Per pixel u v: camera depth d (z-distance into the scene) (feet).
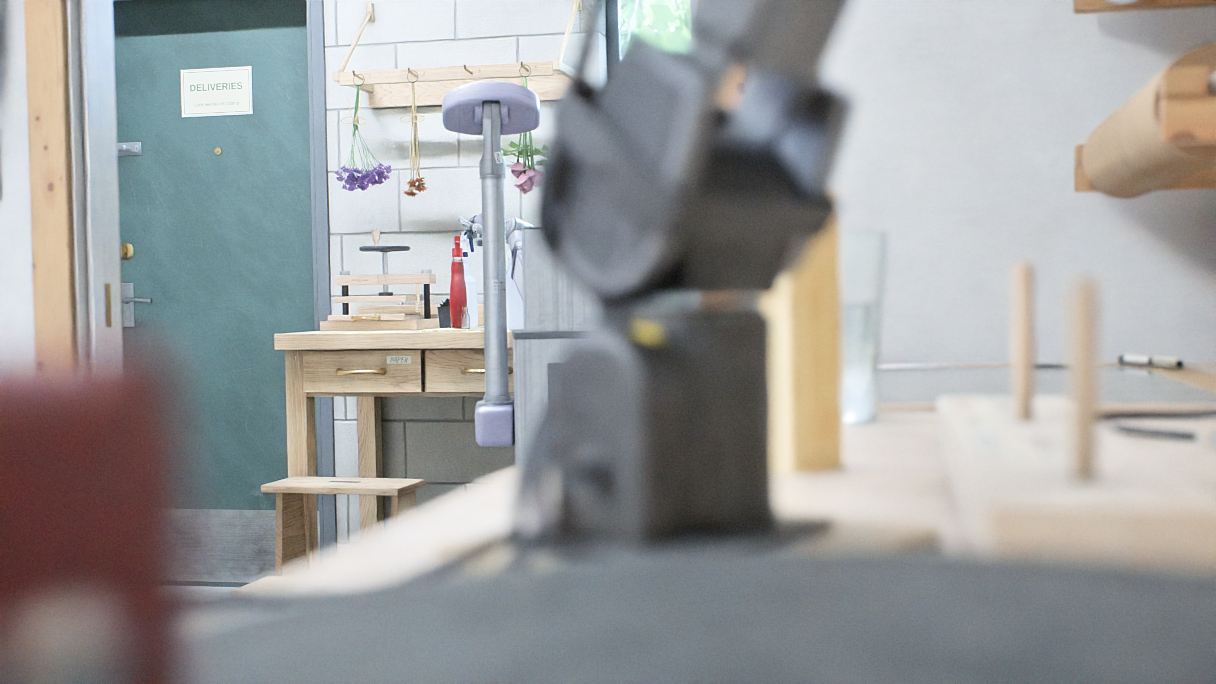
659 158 1.567
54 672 0.404
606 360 1.588
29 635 0.396
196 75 15.742
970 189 6.295
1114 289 6.185
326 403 15.008
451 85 14.551
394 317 13.412
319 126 14.903
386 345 12.683
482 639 0.828
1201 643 0.791
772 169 1.706
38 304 7.226
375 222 14.857
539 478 1.638
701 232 1.607
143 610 0.488
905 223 6.360
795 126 1.729
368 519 14.733
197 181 15.798
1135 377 4.975
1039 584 0.953
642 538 1.568
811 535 1.716
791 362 2.558
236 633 0.854
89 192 7.283
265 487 12.436
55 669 0.405
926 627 0.839
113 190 7.559
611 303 1.765
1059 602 0.899
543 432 1.729
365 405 14.691
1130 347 6.181
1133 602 0.895
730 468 1.650
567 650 0.800
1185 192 6.109
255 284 15.701
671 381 1.595
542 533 1.525
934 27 6.300
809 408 2.587
